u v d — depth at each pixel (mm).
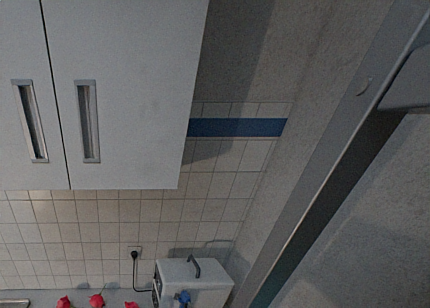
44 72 394
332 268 547
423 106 114
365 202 472
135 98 421
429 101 111
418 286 390
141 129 456
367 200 468
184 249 1022
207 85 631
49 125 448
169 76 401
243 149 740
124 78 402
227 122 686
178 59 386
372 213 459
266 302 263
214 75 617
